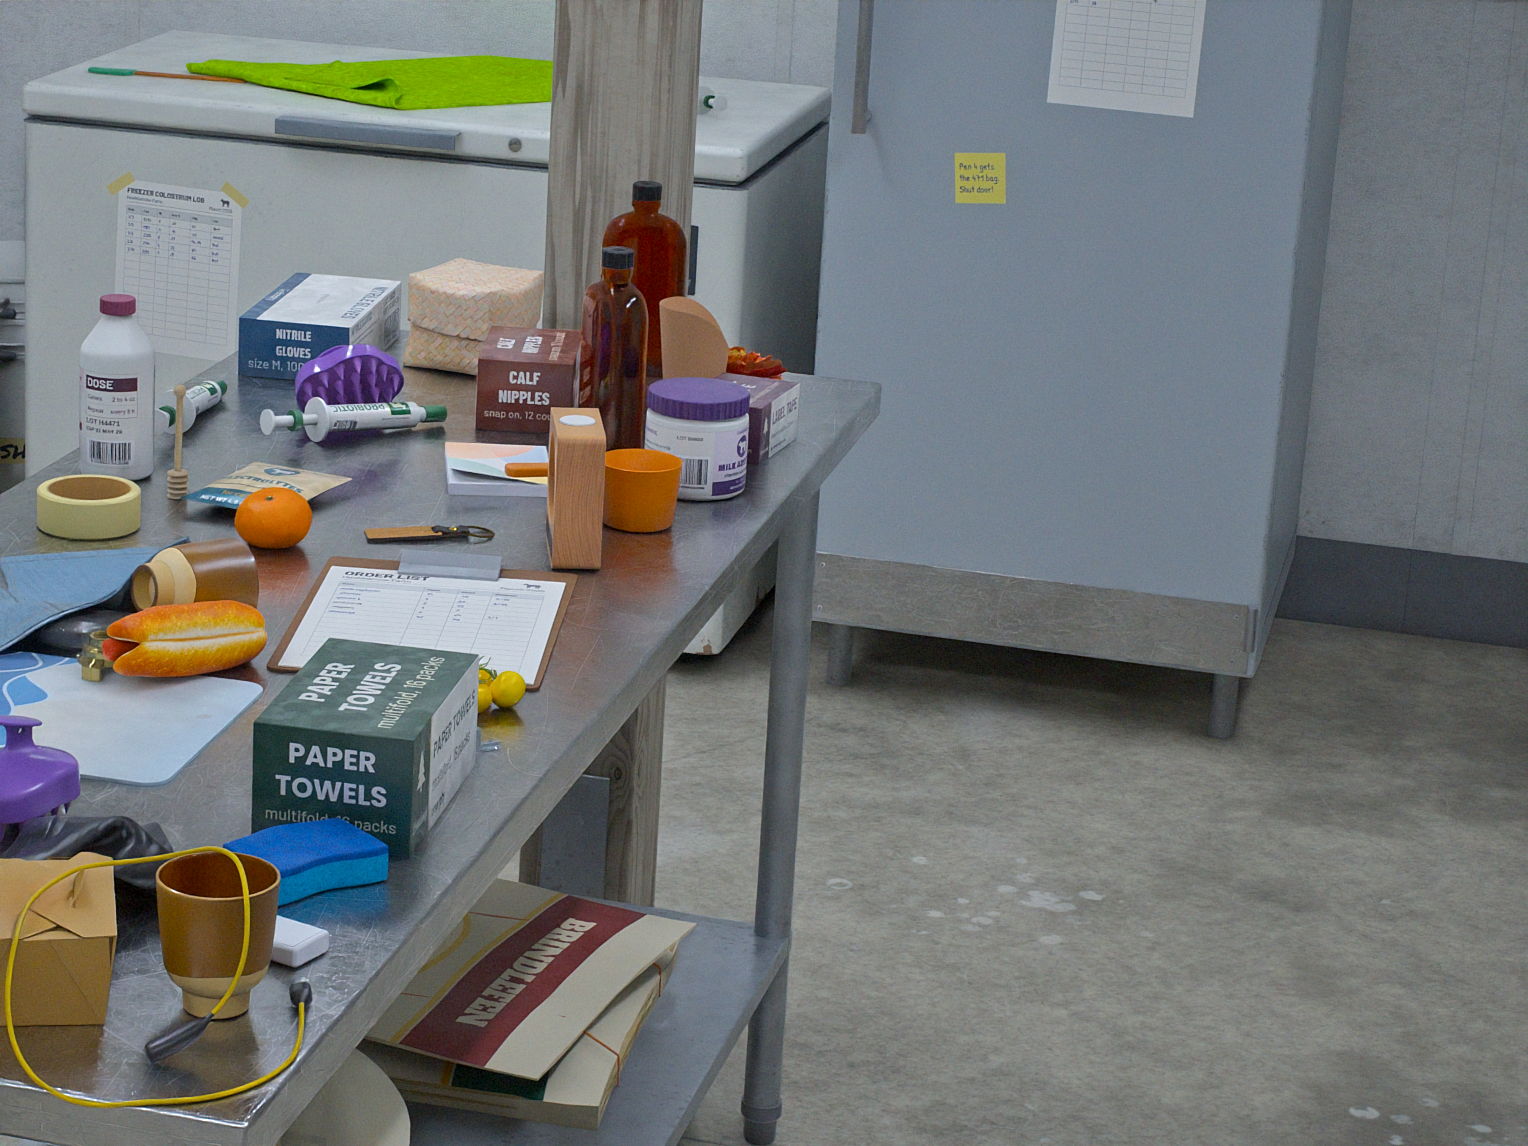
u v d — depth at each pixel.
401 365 3.895
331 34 6.334
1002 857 4.979
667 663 3.045
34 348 5.858
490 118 5.575
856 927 4.720
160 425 3.532
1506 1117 4.237
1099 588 5.380
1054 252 5.268
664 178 4.001
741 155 5.399
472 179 5.546
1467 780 5.345
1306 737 5.504
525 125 5.527
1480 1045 4.431
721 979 3.906
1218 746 5.450
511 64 6.054
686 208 4.115
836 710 5.546
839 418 3.744
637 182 3.841
